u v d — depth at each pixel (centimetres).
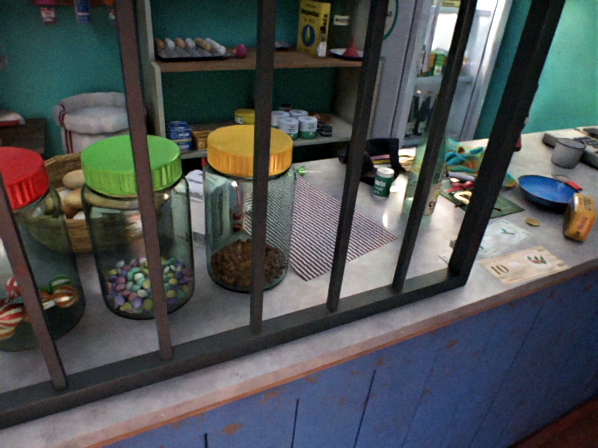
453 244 70.2
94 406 44.3
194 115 234.6
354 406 70.8
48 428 41.8
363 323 57.9
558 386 119.6
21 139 177.8
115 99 205.3
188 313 56.9
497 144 53.9
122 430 43.9
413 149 113.9
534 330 89.2
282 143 54.5
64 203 66.5
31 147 171.8
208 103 234.5
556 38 204.6
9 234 32.8
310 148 279.6
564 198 94.1
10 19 177.2
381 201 87.7
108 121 176.9
